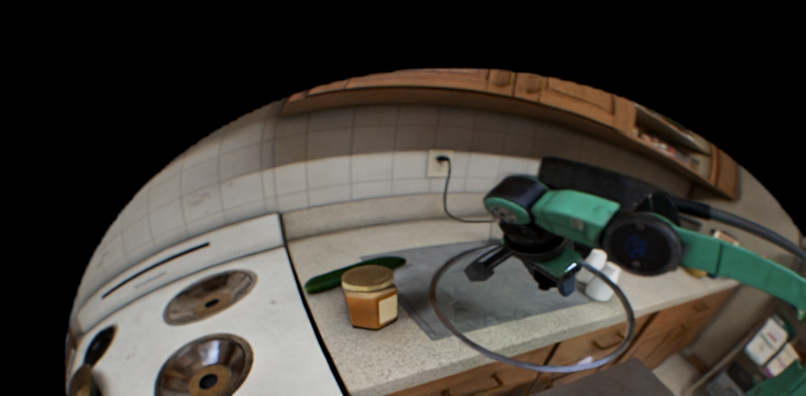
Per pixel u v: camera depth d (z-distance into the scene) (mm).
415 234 708
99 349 339
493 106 399
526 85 227
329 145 469
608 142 691
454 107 457
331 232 707
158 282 497
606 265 494
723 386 1298
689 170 602
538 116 466
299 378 365
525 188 178
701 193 1035
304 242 659
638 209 172
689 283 714
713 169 591
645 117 388
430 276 554
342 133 446
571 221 173
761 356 1011
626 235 153
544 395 485
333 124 405
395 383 388
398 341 425
